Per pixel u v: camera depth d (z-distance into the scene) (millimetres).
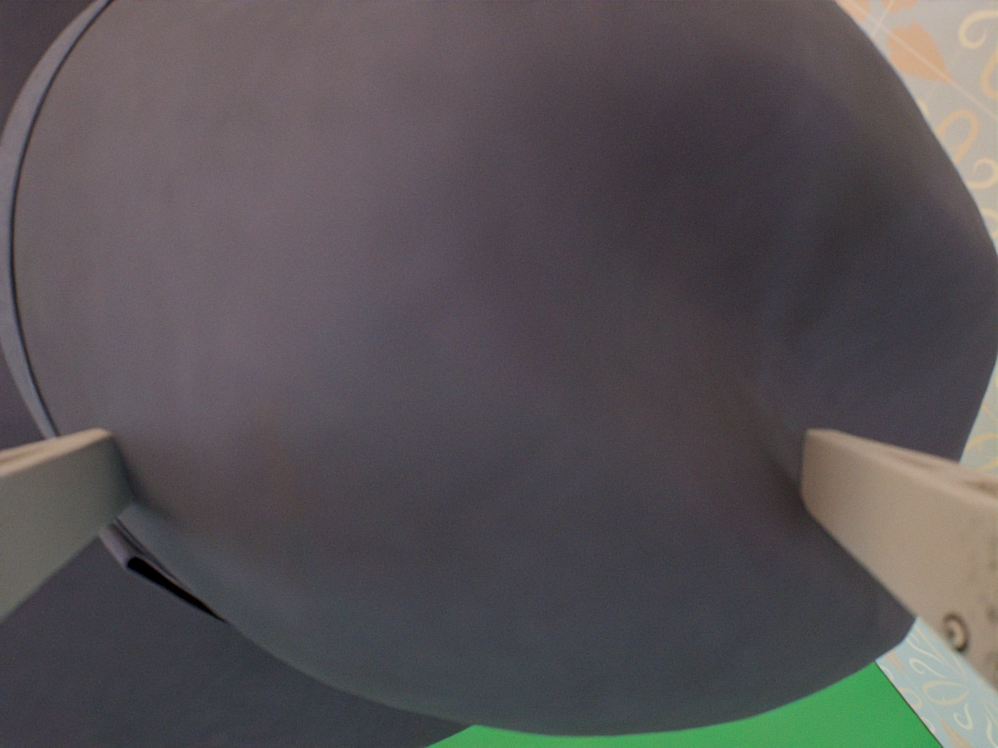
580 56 74
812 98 88
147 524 112
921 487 81
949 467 86
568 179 76
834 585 105
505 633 91
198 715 192
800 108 88
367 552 83
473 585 85
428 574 84
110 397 99
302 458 79
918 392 150
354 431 76
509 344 74
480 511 80
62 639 165
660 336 94
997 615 69
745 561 92
